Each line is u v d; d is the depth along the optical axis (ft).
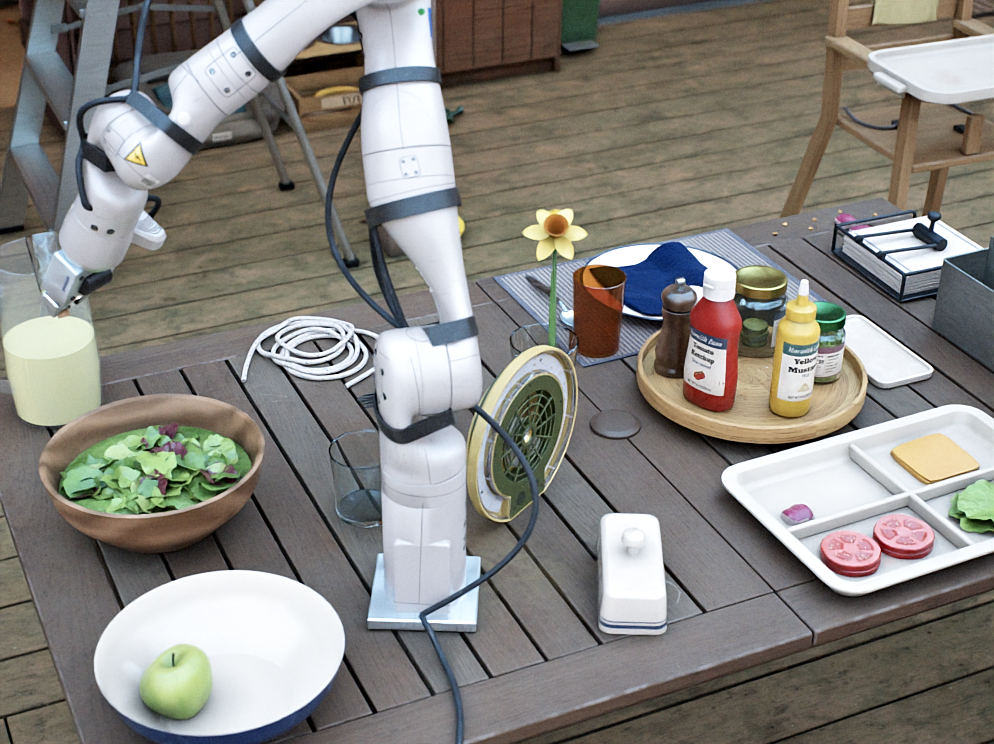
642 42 18.461
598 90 17.114
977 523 6.247
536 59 17.337
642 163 15.432
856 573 5.954
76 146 11.953
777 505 6.361
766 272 7.166
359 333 7.570
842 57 11.185
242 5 17.157
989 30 11.254
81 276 5.755
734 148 15.782
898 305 7.869
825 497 6.410
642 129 16.177
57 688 8.979
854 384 7.005
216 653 5.562
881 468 6.481
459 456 5.453
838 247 8.408
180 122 5.247
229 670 5.495
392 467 5.429
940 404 7.063
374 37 5.364
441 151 5.239
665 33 18.741
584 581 5.963
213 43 5.265
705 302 6.601
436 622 5.678
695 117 16.467
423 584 5.647
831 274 8.136
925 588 5.937
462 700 5.400
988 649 9.315
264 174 15.147
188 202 14.591
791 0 19.848
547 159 15.499
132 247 13.788
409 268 13.477
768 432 6.617
